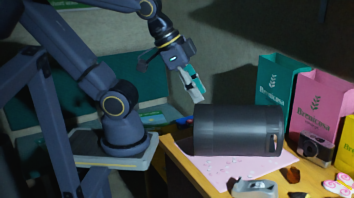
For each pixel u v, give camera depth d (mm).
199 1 1703
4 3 303
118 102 792
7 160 1838
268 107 972
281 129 935
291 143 1111
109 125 825
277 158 1032
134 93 834
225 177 943
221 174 954
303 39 1171
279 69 1086
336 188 899
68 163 662
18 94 1841
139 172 2388
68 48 737
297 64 1118
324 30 1083
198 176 943
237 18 1467
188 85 768
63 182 680
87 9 1897
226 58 1630
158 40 728
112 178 2320
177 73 2186
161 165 1643
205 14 1687
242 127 933
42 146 1843
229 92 1692
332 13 1040
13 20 314
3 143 1938
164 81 2302
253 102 1535
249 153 974
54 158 648
